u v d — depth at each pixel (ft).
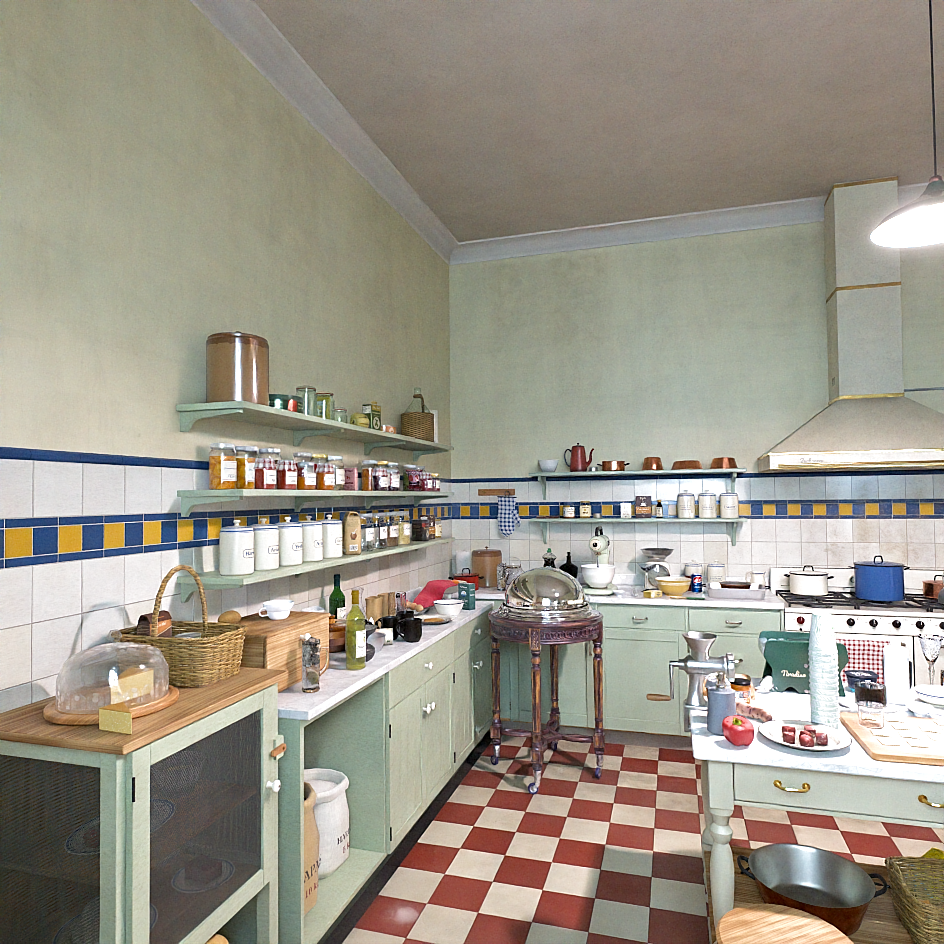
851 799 5.685
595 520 14.661
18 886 5.372
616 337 15.265
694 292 14.793
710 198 13.785
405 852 9.243
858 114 10.784
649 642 12.825
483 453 16.120
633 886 8.381
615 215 14.571
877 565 12.266
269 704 6.257
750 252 14.475
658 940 7.360
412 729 9.419
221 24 8.150
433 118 10.764
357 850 8.633
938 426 12.067
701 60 9.399
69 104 6.090
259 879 6.059
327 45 9.003
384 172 12.378
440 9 8.361
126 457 6.593
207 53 7.940
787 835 9.590
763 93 10.190
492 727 12.117
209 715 5.462
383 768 8.588
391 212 13.134
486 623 13.114
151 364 6.993
